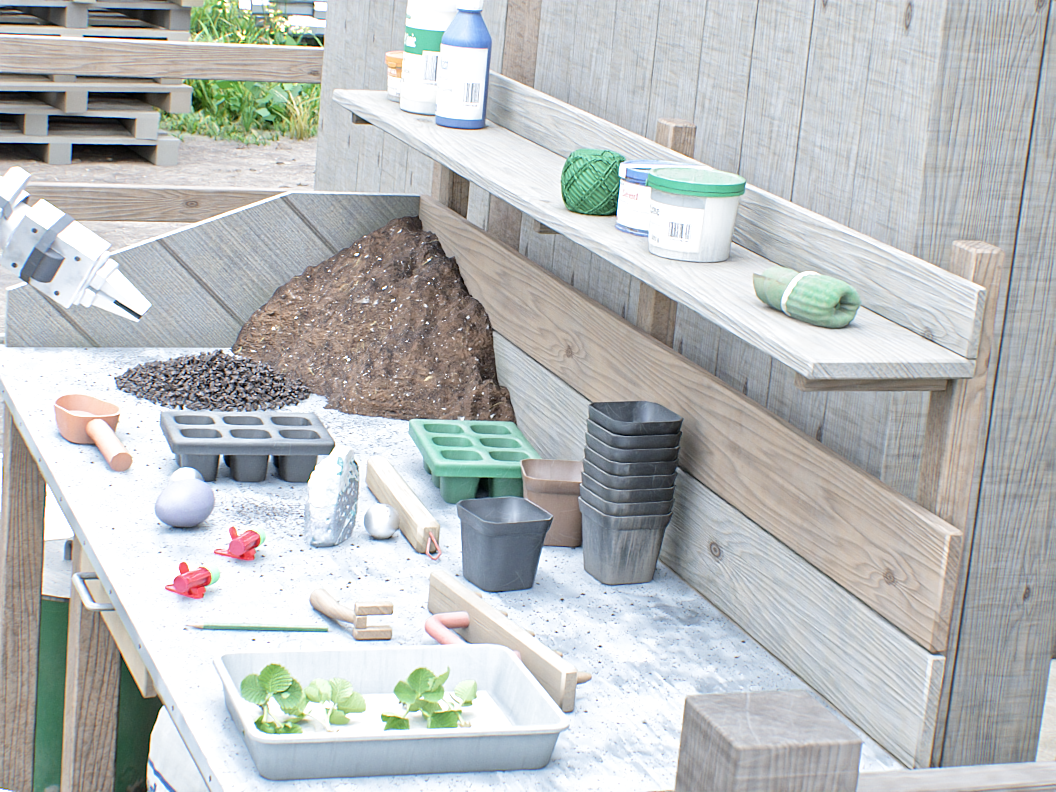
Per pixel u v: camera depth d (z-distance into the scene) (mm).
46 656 3994
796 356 2255
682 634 2696
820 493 2547
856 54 2729
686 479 2869
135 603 2648
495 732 2257
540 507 2941
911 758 2366
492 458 3135
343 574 2798
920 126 2592
